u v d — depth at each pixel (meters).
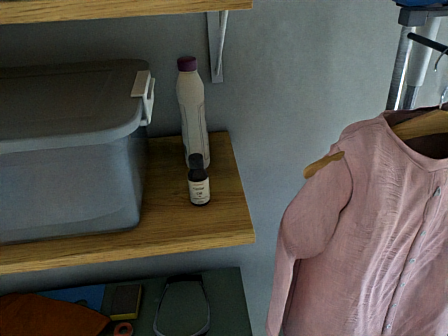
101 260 0.545
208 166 0.729
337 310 0.708
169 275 1.110
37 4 0.352
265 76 0.806
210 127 0.856
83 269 1.048
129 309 0.943
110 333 0.914
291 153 0.927
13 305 0.981
